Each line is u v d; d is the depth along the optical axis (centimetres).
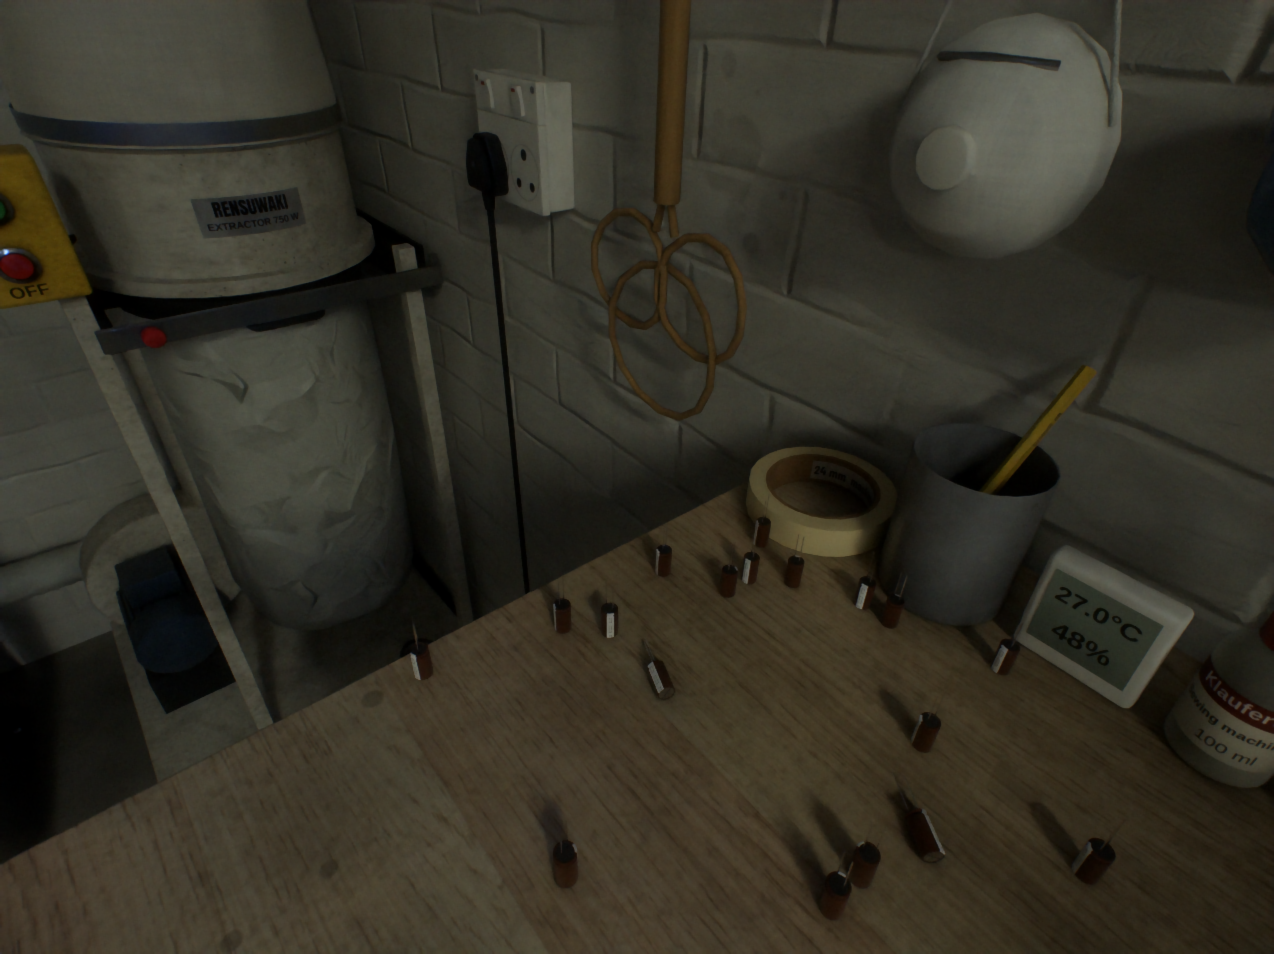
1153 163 36.7
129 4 74.1
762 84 52.7
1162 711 39.1
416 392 136.2
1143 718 38.7
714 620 43.7
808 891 30.9
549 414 97.1
